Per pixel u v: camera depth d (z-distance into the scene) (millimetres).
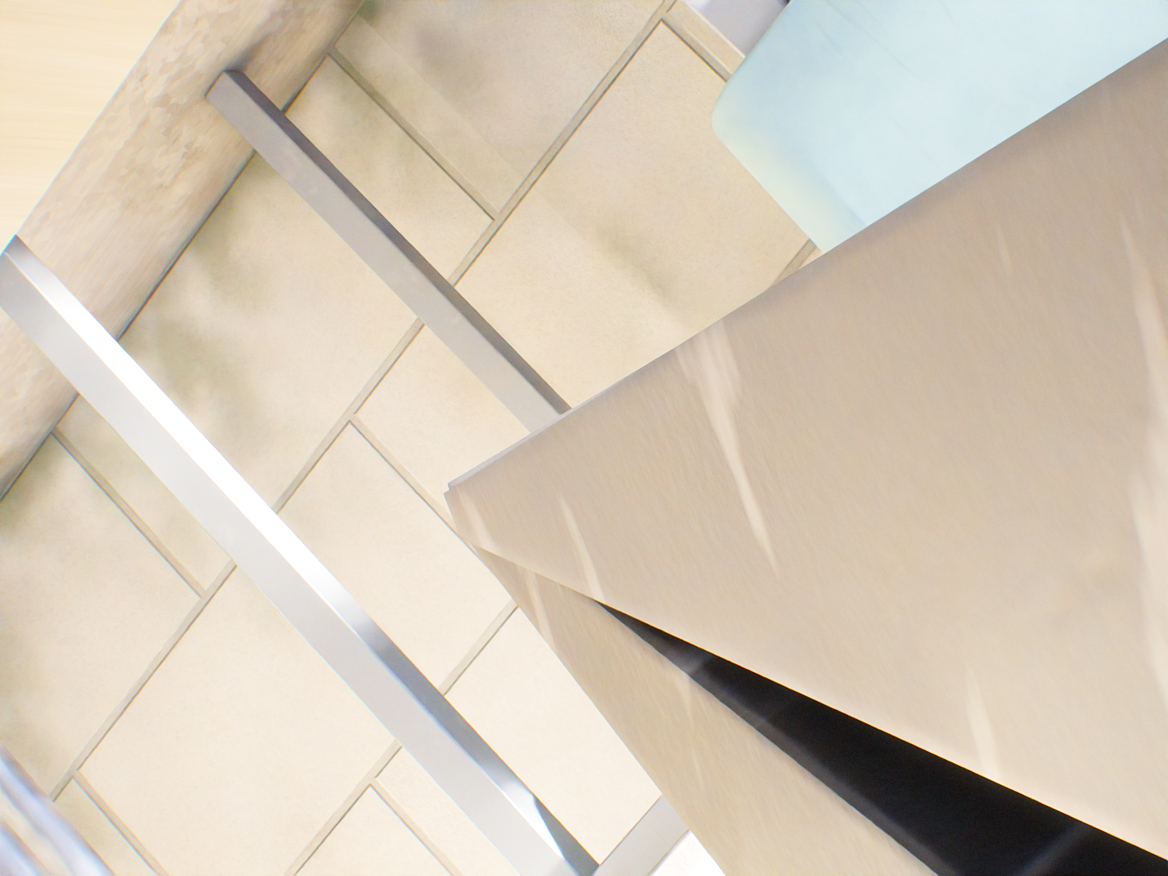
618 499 68
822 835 65
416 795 2401
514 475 75
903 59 1502
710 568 64
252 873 2476
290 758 2452
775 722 66
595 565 72
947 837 61
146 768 2517
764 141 1543
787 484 58
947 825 61
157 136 2291
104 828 2540
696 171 2255
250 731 2468
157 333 2483
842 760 64
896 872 62
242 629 2465
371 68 2375
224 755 2481
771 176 1550
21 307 1773
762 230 2234
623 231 2285
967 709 54
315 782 2443
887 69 1507
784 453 57
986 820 61
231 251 2445
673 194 2265
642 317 2283
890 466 52
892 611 55
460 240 2349
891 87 1506
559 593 76
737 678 69
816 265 52
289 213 2418
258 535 1709
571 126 2299
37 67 529
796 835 66
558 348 2317
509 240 2330
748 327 56
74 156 2218
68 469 2532
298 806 2452
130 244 2394
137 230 2385
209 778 2489
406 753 2402
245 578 2460
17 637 2568
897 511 53
